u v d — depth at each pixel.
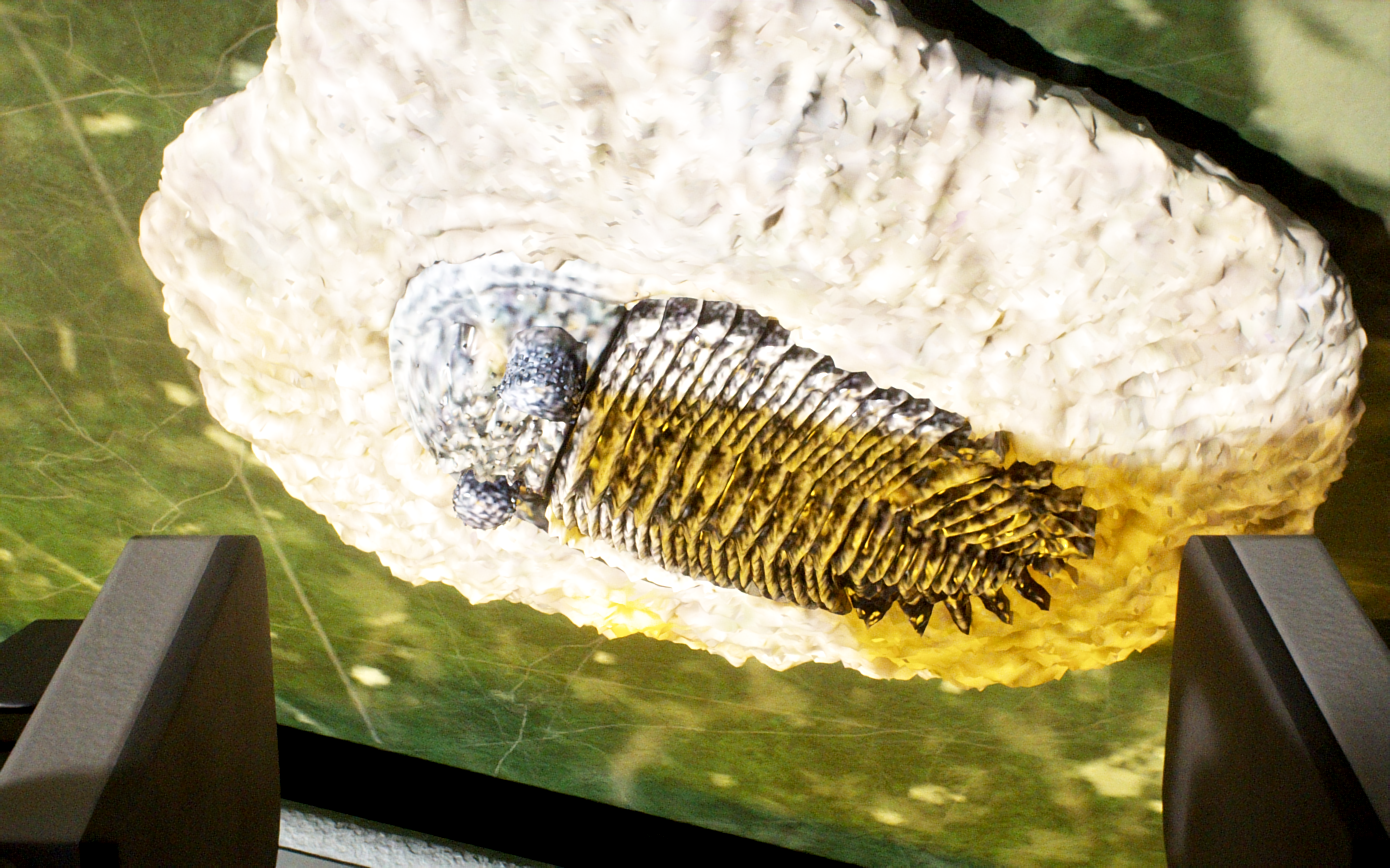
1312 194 0.170
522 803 0.272
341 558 0.237
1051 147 0.155
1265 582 0.128
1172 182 0.158
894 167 0.155
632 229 0.160
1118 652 0.196
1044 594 0.186
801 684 0.239
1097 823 0.249
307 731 0.268
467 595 0.207
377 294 0.172
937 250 0.158
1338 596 0.126
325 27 0.158
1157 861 0.253
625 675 0.244
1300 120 0.164
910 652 0.197
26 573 0.252
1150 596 0.187
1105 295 0.159
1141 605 0.187
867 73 0.152
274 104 0.166
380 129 0.160
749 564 0.186
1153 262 0.159
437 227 0.164
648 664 0.241
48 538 0.245
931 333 0.164
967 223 0.158
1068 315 0.160
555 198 0.160
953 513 0.176
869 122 0.153
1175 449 0.170
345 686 0.258
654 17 0.151
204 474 0.229
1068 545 0.180
